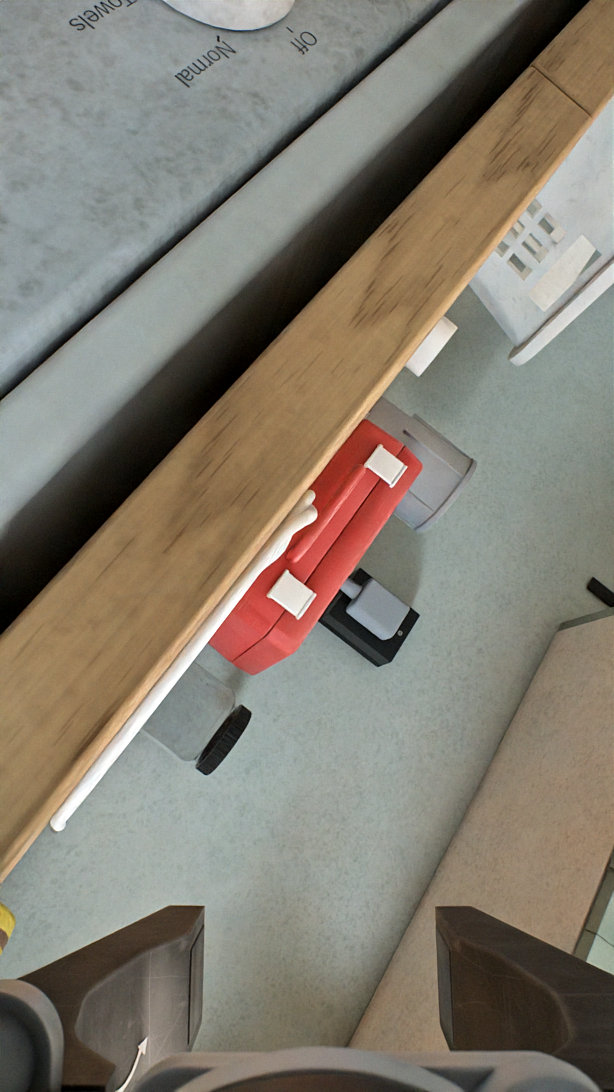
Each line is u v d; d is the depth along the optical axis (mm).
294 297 266
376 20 236
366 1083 59
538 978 119
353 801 900
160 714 859
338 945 843
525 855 764
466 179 212
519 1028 123
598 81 247
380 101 228
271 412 167
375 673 962
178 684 877
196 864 822
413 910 882
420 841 911
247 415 165
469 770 961
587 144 714
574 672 939
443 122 288
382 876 883
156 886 802
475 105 329
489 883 786
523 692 1023
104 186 184
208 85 205
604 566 1138
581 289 812
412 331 188
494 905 752
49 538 197
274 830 860
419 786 933
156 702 308
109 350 172
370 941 855
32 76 187
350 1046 806
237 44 213
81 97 190
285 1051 65
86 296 175
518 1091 65
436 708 974
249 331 239
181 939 140
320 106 224
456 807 940
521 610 1064
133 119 193
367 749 926
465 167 213
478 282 915
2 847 124
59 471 166
